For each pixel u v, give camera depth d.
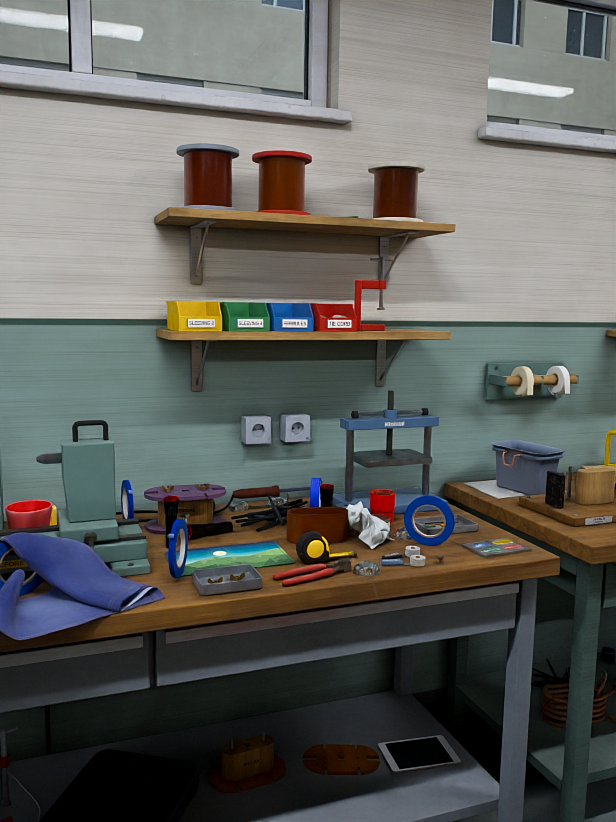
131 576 1.573
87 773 1.867
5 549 1.431
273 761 1.991
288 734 2.161
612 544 1.802
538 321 2.461
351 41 2.103
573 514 1.973
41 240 1.891
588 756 1.922
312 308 2.011
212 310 1.957
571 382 2.417
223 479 2.153
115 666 1.437
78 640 1.363
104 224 1.939
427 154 2.234
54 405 1.959
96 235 1.936
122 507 1.952
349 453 2.082
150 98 1.899
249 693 2.281
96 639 1.402
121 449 2.038
